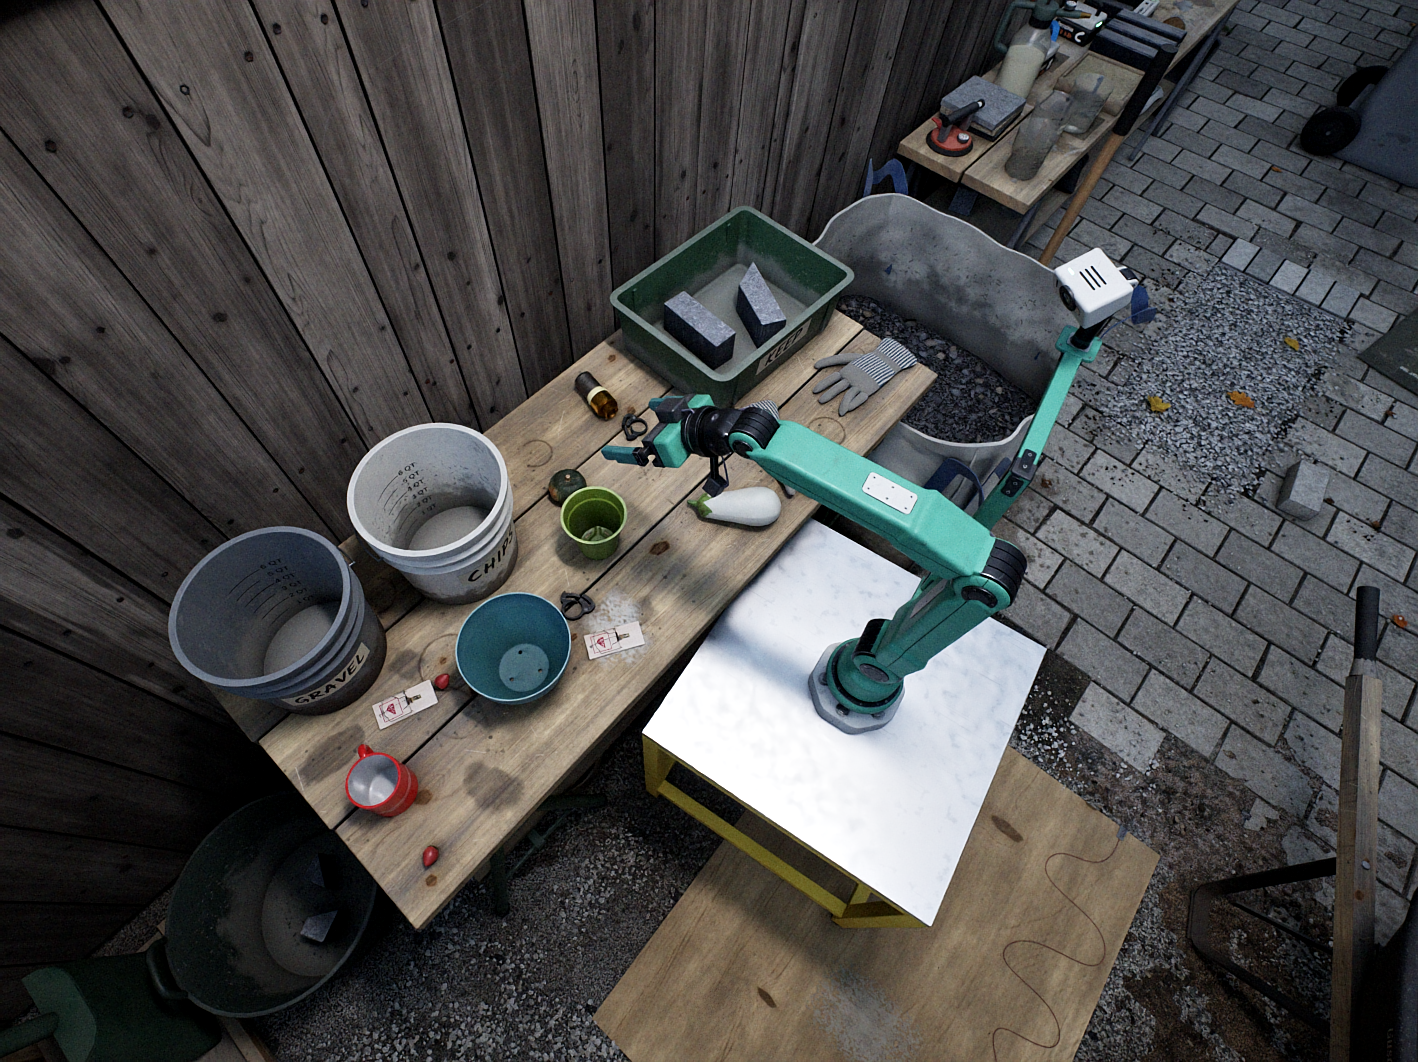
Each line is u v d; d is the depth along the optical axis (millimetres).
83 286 839
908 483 886
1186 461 2517
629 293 1524
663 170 1531
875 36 1865
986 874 1836
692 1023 1660
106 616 1136
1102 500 2424
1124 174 3318
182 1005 1560
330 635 1021
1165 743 2027
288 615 1268
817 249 1588
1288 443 2568
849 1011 1680
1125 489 2449
